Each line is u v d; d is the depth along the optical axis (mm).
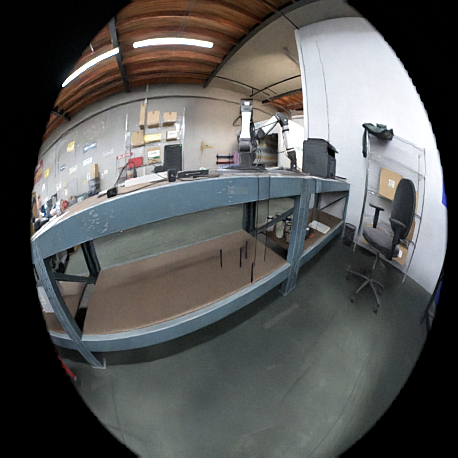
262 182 697
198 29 1742
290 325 929
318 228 1679
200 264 1099
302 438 196
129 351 570
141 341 506
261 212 3323
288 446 178
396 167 958
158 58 2445
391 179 966
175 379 539
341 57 1074
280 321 974
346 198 1980
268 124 947
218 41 2466
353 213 1968
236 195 632
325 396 383
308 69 1880
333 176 1565
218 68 3732
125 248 1744
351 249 1810
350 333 701
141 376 460
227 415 398
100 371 273
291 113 7145
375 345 472
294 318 981
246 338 865
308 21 1028
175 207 491
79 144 2215
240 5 1052
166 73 3359
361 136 1476
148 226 2531
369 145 1348
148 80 3369
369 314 757
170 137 2739
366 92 1015
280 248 1946
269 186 691
